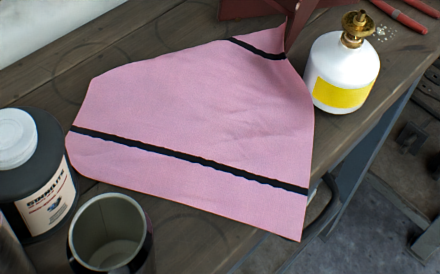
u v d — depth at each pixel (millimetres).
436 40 696
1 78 604
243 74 626
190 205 508
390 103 657
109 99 588
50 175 422
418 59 669
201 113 585
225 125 577
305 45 674
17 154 404
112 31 669
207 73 618
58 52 638
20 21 614
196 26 685
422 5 729
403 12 732
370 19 540
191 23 689
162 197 512
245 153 553
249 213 506
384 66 657
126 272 365
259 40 662
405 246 1349
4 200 405
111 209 426
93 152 542
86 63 628
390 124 954
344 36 554
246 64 638
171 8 709
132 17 689
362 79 552
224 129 573
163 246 480
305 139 570
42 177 418
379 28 705
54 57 631
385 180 1307
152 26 680
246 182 530
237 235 492
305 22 648
